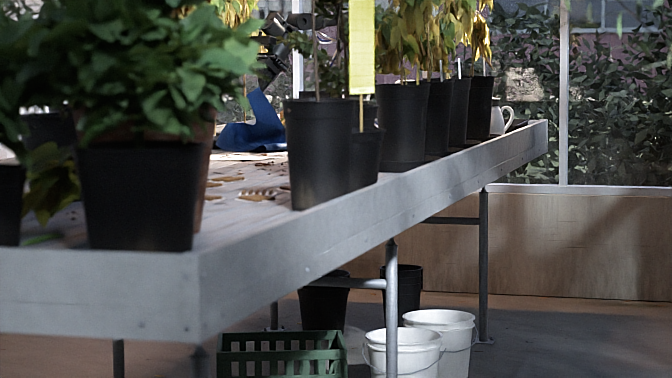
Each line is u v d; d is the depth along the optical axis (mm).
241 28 2196
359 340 5154
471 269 6089
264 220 2712
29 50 1982
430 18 4083
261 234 2215
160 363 4808
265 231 2233
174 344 5111
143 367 4750
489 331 5297
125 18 2021
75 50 1976
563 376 4575
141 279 1986
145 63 1990
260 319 5564
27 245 2397
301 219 2414
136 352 4984
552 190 5963
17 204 2201
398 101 3702
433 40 4101
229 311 2084
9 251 2042
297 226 2393
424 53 4105
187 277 1960
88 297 2013
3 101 2072
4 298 2052
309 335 4503
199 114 2158
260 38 4484
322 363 4225
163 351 4996
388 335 3754
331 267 2597
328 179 2823
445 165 3568
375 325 5426
